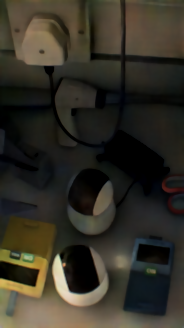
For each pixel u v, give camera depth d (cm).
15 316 51.4
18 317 51.3
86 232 57.5
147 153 65.0
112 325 51.0
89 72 77.6
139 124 76.1
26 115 77.6
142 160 64.1
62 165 69.8
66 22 36.8
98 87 80.7
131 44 41.7
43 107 79.0
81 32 37.5
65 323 51.1
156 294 52.0
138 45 41.7
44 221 62.5
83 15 35.9
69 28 37.3
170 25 39.2
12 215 63.0
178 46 41.2
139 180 65.7
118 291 54.7
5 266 54.4
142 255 56.2
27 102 80.0
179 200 65.1
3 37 42.4
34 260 55.3
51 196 65.6
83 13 35.8
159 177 68.2
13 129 70.0
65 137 70.2
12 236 57.8
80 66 76.6
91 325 51.0
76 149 72.2
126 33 40.6
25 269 54.2
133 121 76.6
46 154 64.6
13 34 38.4
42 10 35.8
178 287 54.9
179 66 74.1
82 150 72.0
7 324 50.4
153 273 53.9
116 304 53.3
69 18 36.3
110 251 59.1
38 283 52.8
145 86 79.2
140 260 55.7
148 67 75.1
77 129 75.3
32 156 64.3
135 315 52.0
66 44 36.8
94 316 51.9
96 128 75.4
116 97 80.8
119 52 42.7
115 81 78.9
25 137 74.0
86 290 44.9
